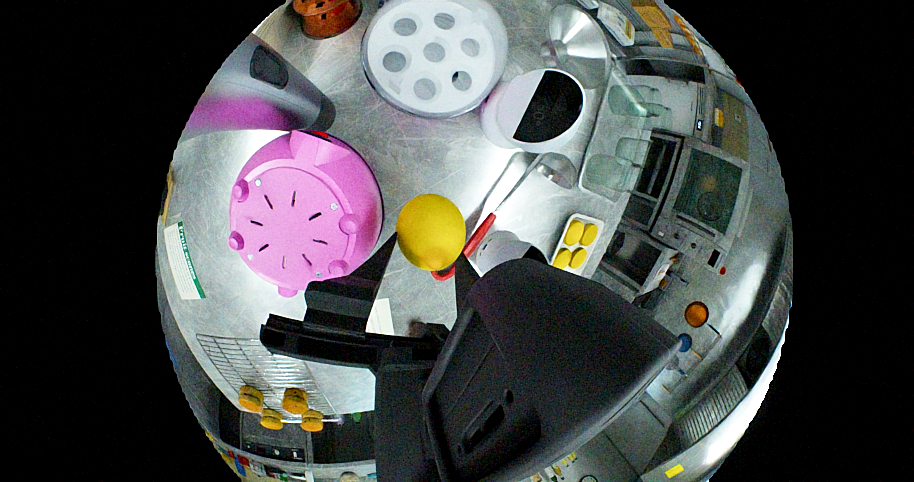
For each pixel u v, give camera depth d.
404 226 0.137
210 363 0.189
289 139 0.098
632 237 1.838
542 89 0.187
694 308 1.216
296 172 0.099
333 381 0.381
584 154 0.361
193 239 0.122
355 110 0.184
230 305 0.198
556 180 0.339
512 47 0.206
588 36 0.180
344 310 0.079
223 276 0.177
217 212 0.141
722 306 0.989
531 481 1.335
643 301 1.642
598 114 0.313
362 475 1.047
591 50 0.198
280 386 0.317
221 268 0.171
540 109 0.192
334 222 0.127
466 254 0.333
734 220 0.631
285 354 0.065
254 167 0.083
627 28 0.671
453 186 0.288
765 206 0.514
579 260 0.520
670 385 1.316
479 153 0.278
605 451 1.617
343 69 0.150
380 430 0.062
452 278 0.378
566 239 0.445
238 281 0.196
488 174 0.302
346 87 0.164
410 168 0.249
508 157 0.300
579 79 0.220
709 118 0.637
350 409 0.465
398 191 0.258
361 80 0.167
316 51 0.120
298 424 0.911
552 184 0.366
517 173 0.322
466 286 0.152
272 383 0.302
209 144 0.092
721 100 0.616
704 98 0.612
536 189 0.356
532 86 0.192
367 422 1.560
